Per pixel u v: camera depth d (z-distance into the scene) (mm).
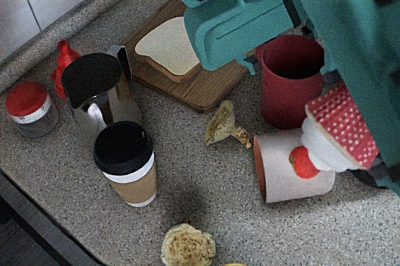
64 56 626
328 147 324
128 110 559
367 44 226
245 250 497
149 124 620
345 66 281
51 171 584
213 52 517
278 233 507
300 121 577
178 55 654
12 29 656
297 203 528
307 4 290
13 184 626
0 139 626
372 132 284
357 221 506
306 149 351
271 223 515
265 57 566
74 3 731
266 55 567
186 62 644
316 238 498
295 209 523
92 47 729
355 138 314
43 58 720
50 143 613
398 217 504
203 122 614
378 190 528
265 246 498
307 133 336
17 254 529
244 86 648
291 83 521
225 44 516
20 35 674
